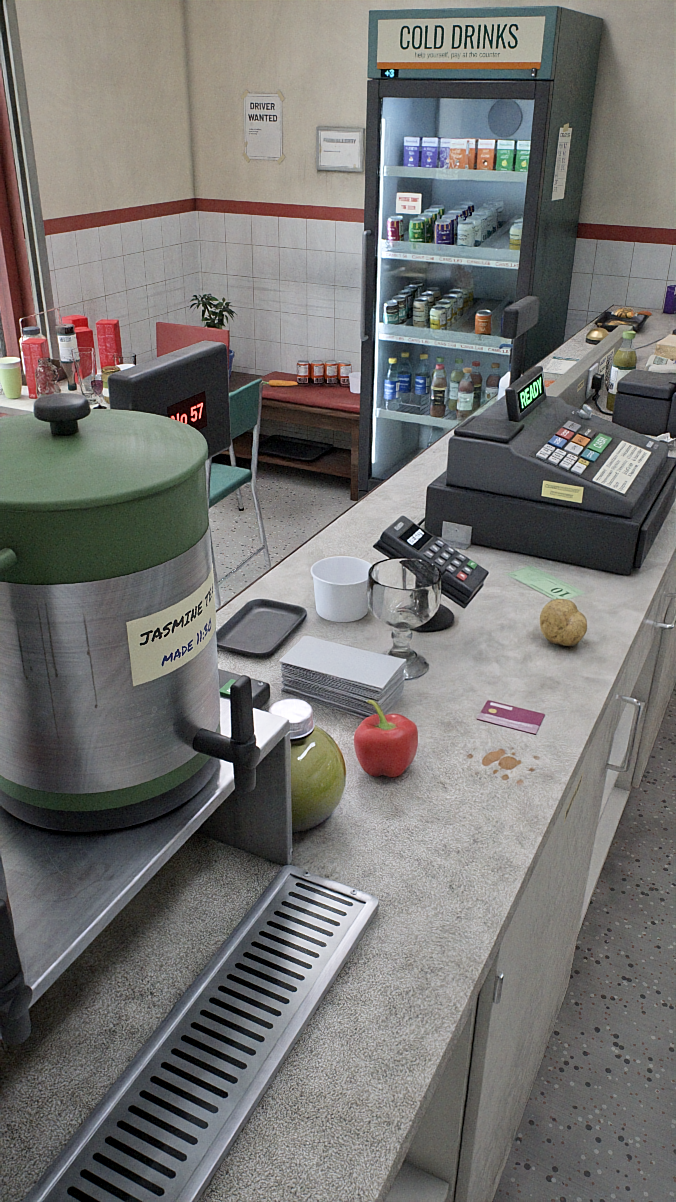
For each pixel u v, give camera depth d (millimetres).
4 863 811
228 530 4267
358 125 4196
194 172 4646
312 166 4368
